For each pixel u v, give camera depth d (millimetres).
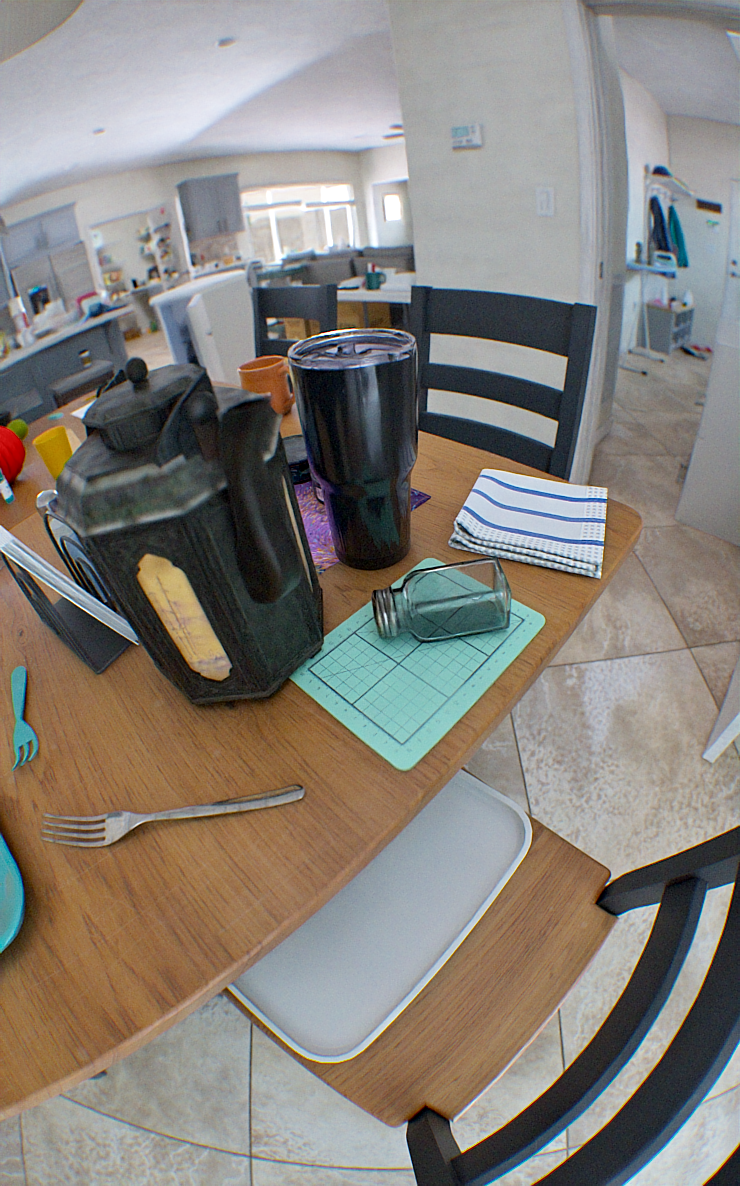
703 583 1421
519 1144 158
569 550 425
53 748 325
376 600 361
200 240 5239
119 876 249
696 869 288
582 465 1802
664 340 3490
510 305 749
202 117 2804
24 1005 165
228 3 923
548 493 506
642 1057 502
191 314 2341
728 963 181
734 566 1465
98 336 2467
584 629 1342
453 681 346
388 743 314
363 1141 452
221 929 226
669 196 3073
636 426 2355
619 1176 77
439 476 569
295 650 349
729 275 3242
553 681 1222
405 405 341
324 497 416
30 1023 156
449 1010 376
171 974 202
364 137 4888
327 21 1340
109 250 5954
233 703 352
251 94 2494
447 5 725
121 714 349
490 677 345
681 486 1876
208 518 245
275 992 376
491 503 493
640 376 3035
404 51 984
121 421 222
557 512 480
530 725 1134
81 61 1006
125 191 4071
